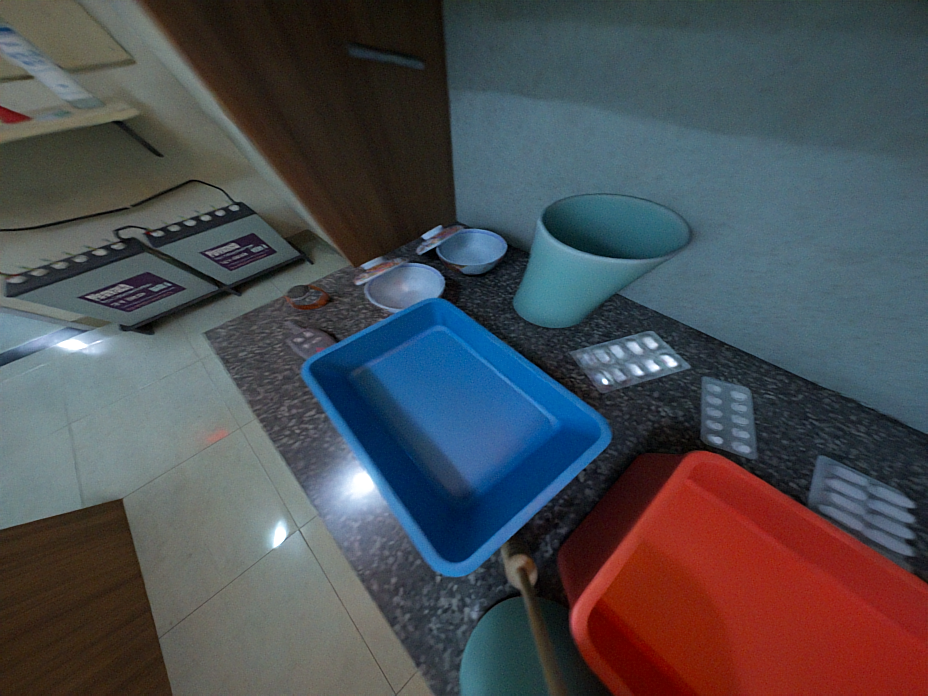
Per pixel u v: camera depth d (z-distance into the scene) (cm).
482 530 13.7
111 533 77.9
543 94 18.5
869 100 10.8
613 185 20.2
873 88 10.6
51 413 106.3
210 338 27.6
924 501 17.0
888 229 13.1
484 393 22.3
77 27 72.4
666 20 12.6
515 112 20.8
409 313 21.8
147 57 83.3
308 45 15.7
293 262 158.7
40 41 70.8
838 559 13.2
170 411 104.6
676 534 16.2
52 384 114.4
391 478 14.9
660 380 22.7
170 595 72.3
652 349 24.5
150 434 99.4
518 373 20.3
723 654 13.4
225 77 14.7
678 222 16.1
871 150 11.7
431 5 17.9
